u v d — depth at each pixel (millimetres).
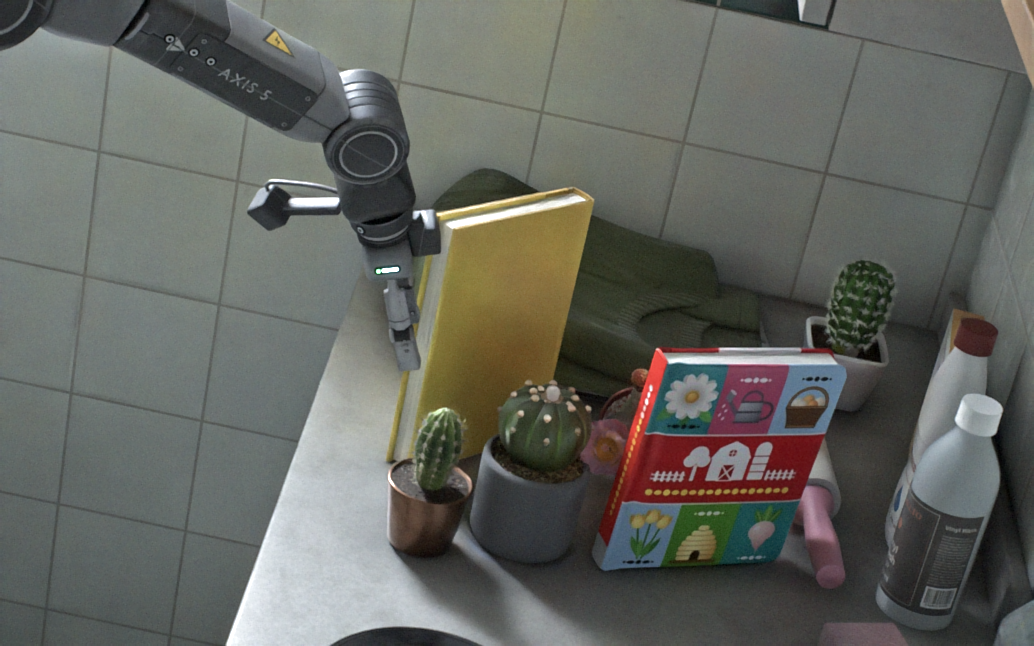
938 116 2167
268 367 2360
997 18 1414
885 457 2006
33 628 2543
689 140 2201
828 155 2195
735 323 2145
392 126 1418
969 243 2225
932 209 2212
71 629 2539
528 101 2197
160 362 2369
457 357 1785
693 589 1745
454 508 1684
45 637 2547
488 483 1714
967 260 2233
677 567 1770
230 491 2435
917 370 2182
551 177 2232
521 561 1729
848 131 2182
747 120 2186
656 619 1697
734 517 1755
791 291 2266
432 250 1519
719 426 1691
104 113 2243
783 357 1699
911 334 2254
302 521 1722
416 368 1574
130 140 2254
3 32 1279
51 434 2422
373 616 1627
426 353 1770
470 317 1773
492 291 1776
